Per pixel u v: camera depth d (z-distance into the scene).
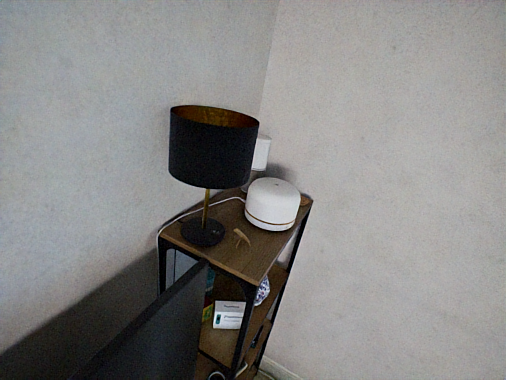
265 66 1.080
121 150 0.584
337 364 1.500
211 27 0.705
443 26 0.811
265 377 1.766
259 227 0.886
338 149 1.086
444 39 0.820
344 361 1.469
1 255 0.438
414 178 0.996
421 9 0.820
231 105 0.946
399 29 0.861
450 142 0.906
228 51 0.813
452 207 0.972
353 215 1.155
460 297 1.070
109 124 0.535
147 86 0.586
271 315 1.602
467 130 0.873
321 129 1.089
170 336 0.619
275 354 1.712
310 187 1.200
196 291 0.666
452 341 1.149
